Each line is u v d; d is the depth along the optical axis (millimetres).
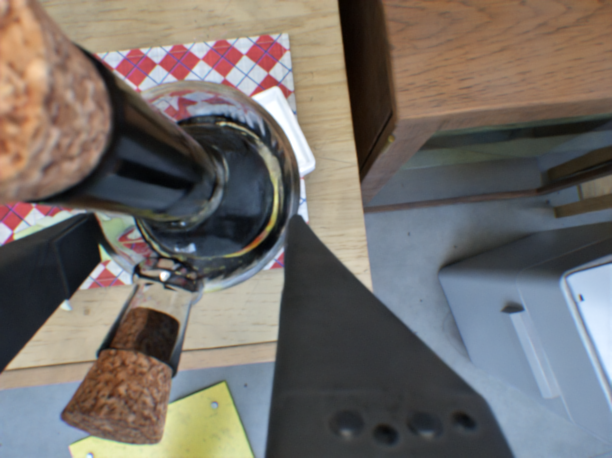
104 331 439
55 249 121
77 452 1243
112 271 439
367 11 514
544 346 771
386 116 474
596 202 1115
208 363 435
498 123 465
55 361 436
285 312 87
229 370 1273
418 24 403
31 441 1259
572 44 400
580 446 1245
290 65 458
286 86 456
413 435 57
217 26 467
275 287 441
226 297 441
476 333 1113
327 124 456
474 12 403
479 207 1311
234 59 459
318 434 57
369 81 550
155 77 458
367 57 546
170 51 460
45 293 118
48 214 445
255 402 1264
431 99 396
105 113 52
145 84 457
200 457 1239
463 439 57
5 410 1268
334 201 449
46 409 1267
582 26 401
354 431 57
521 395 1259
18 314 107
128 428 104
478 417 60
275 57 459
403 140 492
